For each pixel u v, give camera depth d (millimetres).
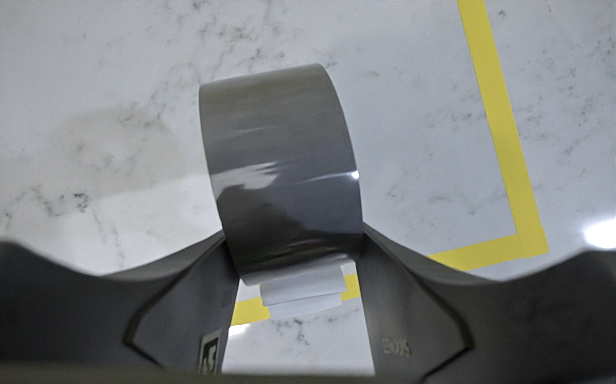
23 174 348
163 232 343
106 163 343
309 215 107
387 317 96
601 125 317
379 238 109
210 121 105
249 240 108
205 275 89
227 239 106
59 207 347
